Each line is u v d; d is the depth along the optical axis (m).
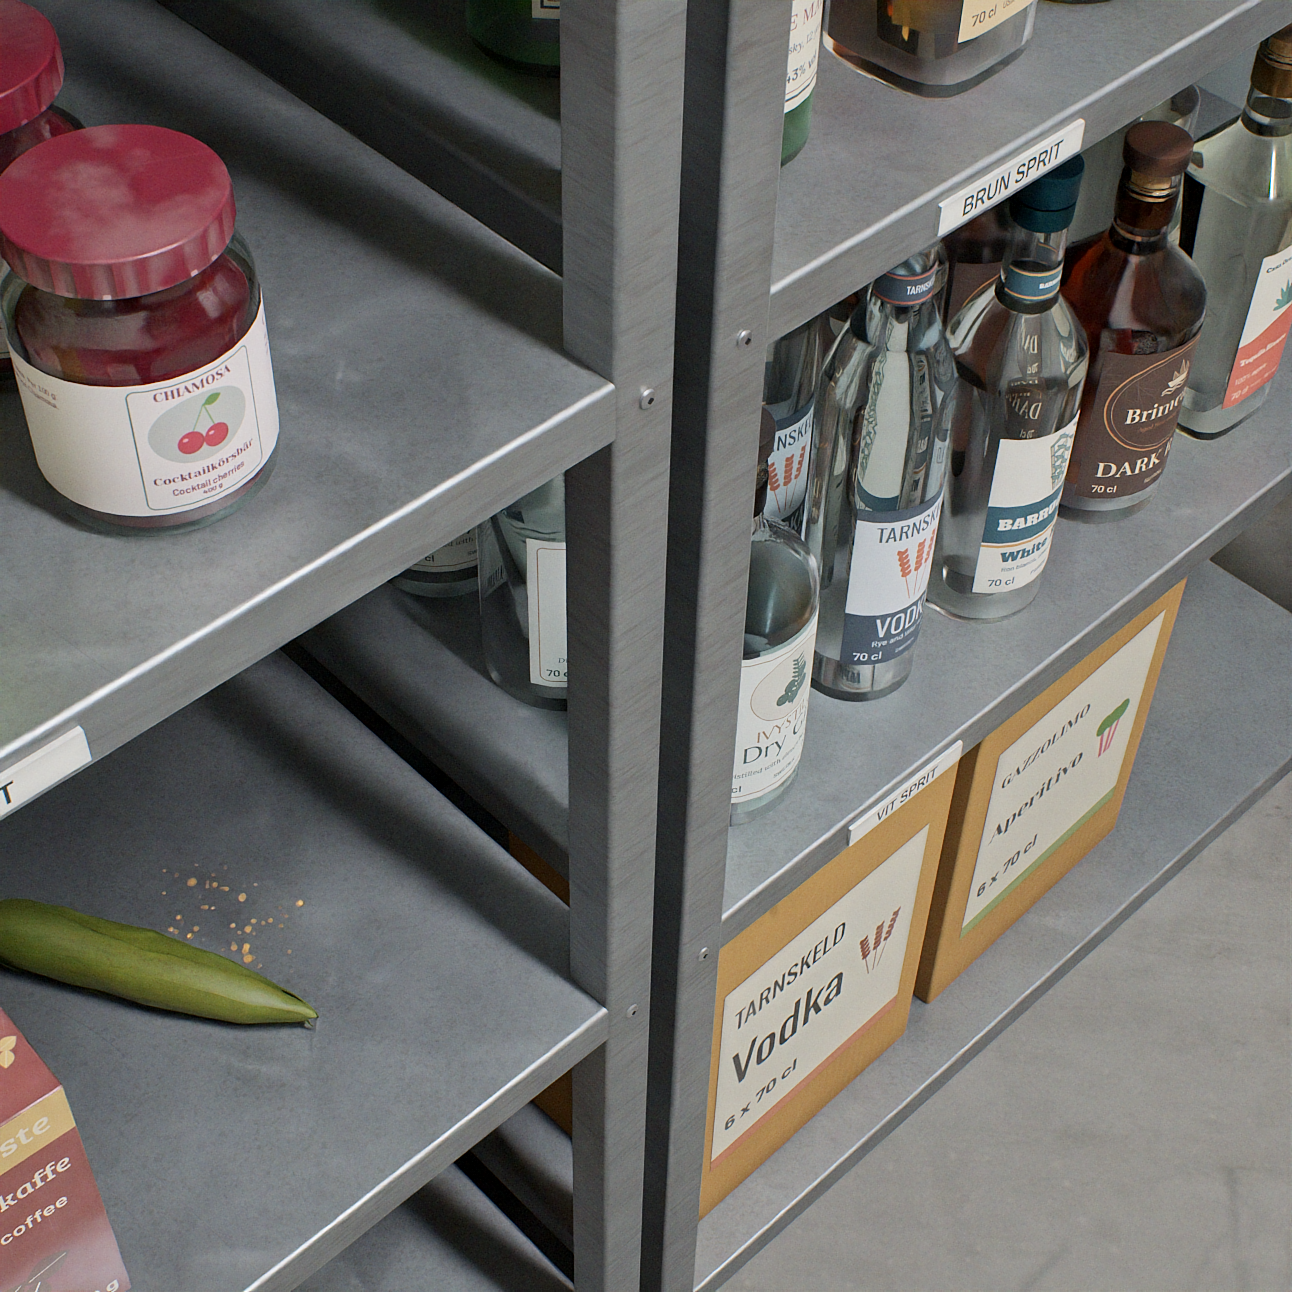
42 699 0.657
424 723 1.179
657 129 0.696
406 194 0.836
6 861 1.110
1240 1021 1.718
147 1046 1.037
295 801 1.141
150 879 1.104
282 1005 1.030
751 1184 1.458
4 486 0.721
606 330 0.747
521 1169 1.462
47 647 0.672
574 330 0.763
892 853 1.318
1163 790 1.697
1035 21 0.931
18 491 0.719
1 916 1.038
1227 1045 1.702
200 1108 1.015
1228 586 1.852
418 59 0.901
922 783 1.177
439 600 1.242
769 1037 1.336
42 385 0.662
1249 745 1.731
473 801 1.678
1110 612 1.247
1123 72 0.905
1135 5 0.941
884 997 1.458
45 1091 0.826
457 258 0.810
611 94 0.676
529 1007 1.056
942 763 1.181
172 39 0.909
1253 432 1.355
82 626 0.678
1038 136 0.876
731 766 0.999
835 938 1.325
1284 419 1.364
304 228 0.821
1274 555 2.079
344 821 1.132
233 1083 1.024
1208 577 1.859
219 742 1.167
